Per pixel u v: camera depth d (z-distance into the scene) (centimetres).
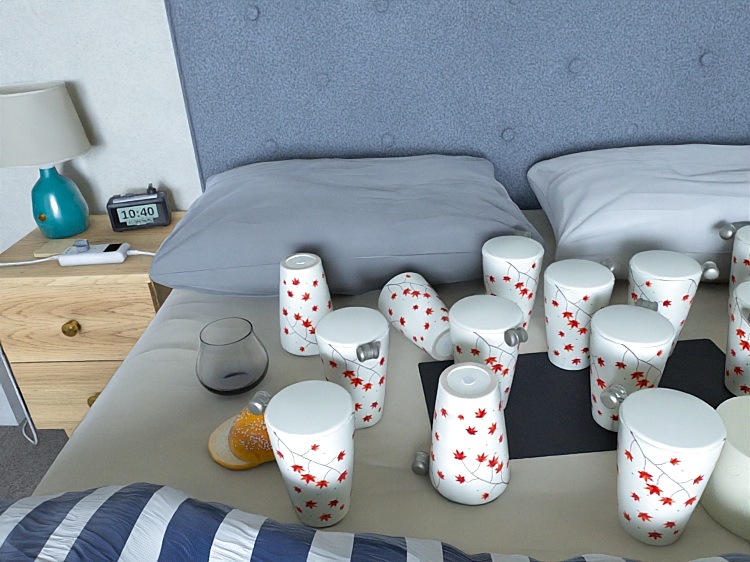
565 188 110.2
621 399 57.8
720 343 87.5
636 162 111.4
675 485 53.2
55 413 145.2
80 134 138.5
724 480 58.5
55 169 142.3
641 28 124.8
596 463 68.5
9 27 139.6
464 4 123.8
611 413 71.1
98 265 129.8
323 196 101.4
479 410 58.7
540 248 87.2
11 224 163.2
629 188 100.3
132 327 132.6
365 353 66.7
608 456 69.3
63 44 140.8
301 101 134.7
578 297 76.7
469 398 58.4
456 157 123.8
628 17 123.9
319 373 86.7
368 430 75.5
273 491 67.6
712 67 127.9
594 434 72.5
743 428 58.7
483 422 59.4
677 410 54.9
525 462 69.3
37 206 141.2
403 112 134.4
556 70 130.1
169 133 149.6
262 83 133.7
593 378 71.4
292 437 55.5
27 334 134.7
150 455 73.5
